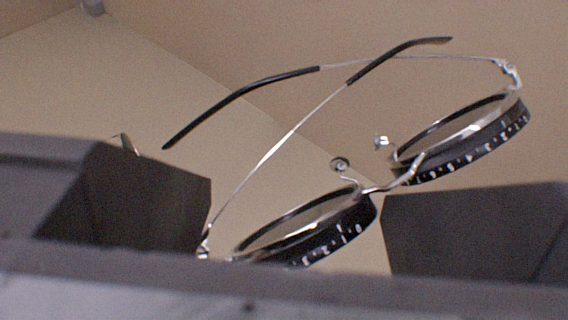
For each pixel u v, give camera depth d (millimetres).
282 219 167
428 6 389
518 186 61
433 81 433
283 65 564
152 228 80
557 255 52
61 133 587
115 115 620
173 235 97
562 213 51
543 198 55
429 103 451
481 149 129
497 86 392
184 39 676
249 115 648
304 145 619
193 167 572
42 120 599
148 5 685
